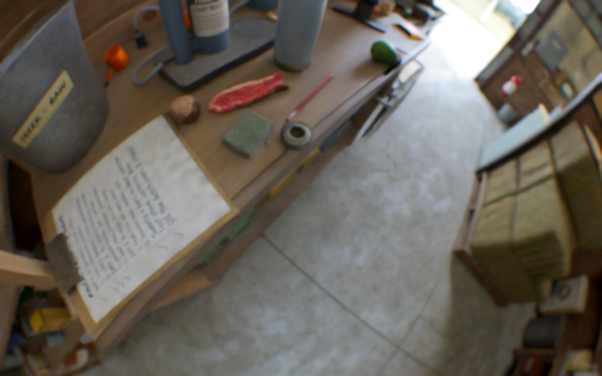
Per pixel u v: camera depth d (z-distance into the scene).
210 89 0.335
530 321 1.065
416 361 0.945
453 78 2.182
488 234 1.016
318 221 1.192
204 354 0.835
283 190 0.990
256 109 0.331
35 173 0.215
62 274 0.168
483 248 1.015
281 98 0.348
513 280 0.895
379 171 1.380
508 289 0.977
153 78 0.329
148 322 0.835
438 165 1.509
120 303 0.194
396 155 1.459
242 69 0.363
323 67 0.399
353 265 1.129
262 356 0.882
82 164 0.248
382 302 1.071
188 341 0.845
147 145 0.276
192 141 0.294
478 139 1.788
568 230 0.562
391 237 1.224
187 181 0.267
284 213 1.178
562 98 1.046
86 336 0.470
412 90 1.818
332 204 1.241
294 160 0.311
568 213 0.598
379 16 0.588
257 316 0.959
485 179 1.415
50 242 0.176
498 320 1.091
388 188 1.343
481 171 1.509
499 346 0.992
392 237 1.225
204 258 0.693
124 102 0.301
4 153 0.148
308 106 0.350
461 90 2.106
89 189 0.235
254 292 1.003
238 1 0.486
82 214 0.220
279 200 0.992
